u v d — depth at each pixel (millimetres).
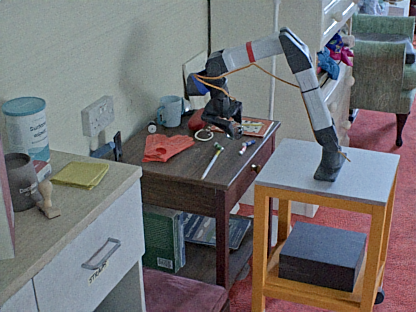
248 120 2366
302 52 1892
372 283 2014
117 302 1787
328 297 2129
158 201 2103
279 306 2414
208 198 2019
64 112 1911
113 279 1543
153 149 2137
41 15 1730
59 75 1856
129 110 2281
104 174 1534
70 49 1885
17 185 1380
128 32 2183
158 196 2094
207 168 2033
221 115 2057
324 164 2062
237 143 2213
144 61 2324
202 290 2022
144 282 2061
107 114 2082
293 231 2287
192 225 2515
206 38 2813
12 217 1319
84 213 1390
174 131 2310
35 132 1549
